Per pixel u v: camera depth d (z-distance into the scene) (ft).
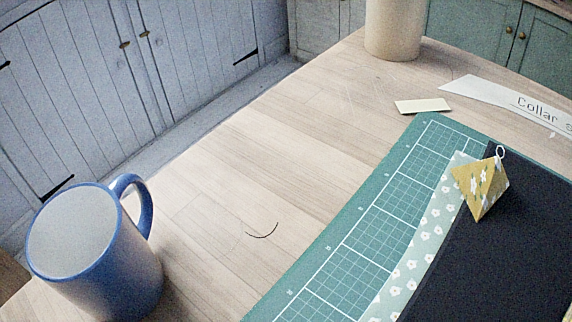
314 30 6.398
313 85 1.457
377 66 1.540
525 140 1.132
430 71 1.495
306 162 1.144
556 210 0.868
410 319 0.726
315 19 6.205
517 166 1.020
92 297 0.618
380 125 1.247
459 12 4.185
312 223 0.976
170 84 5.704
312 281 0.838
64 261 0.761
